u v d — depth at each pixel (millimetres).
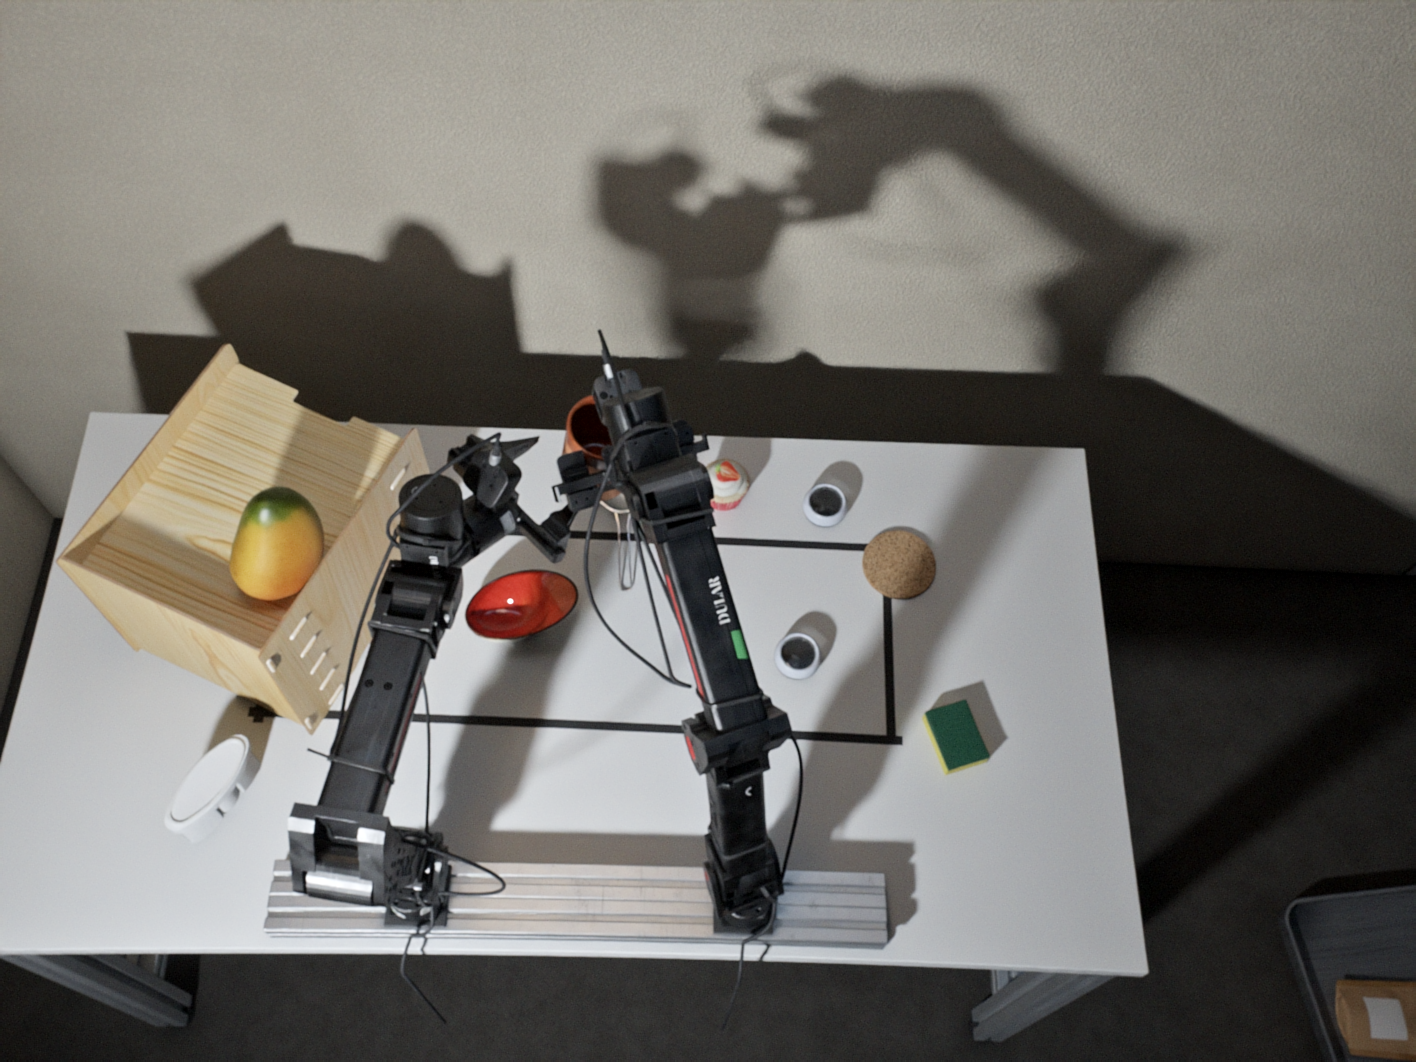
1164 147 1755
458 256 1985
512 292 2056
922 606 1920
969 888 1759
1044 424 2341
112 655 1852
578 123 1741
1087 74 1650
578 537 1946
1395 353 2137
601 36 1617
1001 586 1937
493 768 1802
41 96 1745
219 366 1744
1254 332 2096
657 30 1606
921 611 1917
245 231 1955
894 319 2086
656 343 2160
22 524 2636
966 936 1734
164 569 1653
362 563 1725
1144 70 1644
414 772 1797
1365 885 2559
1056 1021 2437
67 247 2005
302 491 1702
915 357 2174
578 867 1712
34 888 1725
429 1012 2407
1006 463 2021
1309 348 2130
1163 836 2580
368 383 2291
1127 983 2469
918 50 1622
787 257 1962
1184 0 1555
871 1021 2425
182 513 1685
